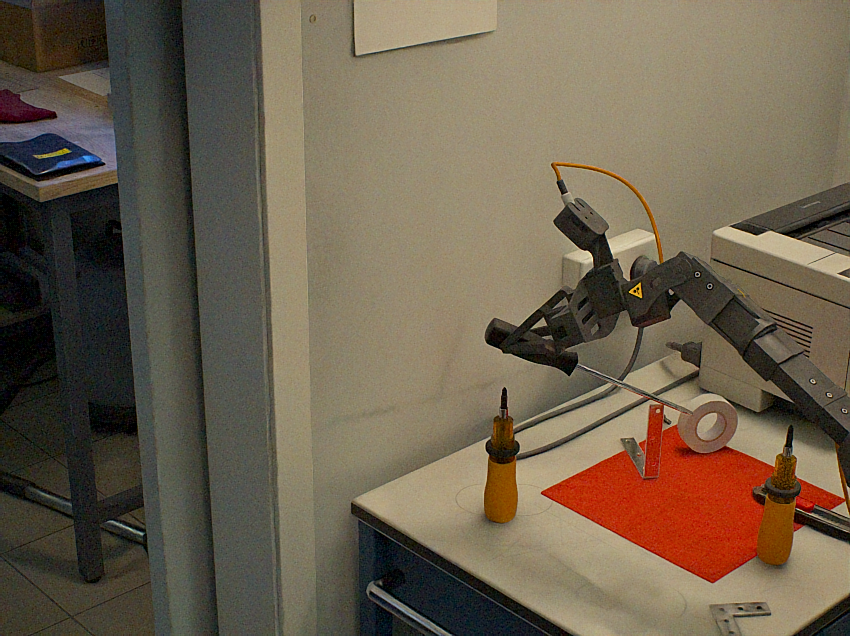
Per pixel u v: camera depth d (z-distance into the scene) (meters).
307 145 1.548
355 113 1.580
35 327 3.899
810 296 1.802
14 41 3.418
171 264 1.661
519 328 1.559
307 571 1.734
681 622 1.508
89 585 3.055
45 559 3.141
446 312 1.777
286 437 1.643
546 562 1.607
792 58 2.117
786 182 2.208
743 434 1.875
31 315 3.877
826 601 1.542
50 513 3.310
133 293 1.666
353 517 1.777
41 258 4.026
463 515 1.694
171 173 1.623
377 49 1.569
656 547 1.633
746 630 1.496
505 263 1.824
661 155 1.974
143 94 1.566
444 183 1.706
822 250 1.840
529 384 1.931
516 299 1.860
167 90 1.585
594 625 1.503
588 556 1.618
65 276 2.782
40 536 3.223
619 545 1.639
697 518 1.689
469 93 1.689
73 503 2.997
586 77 1.820
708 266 1.505
